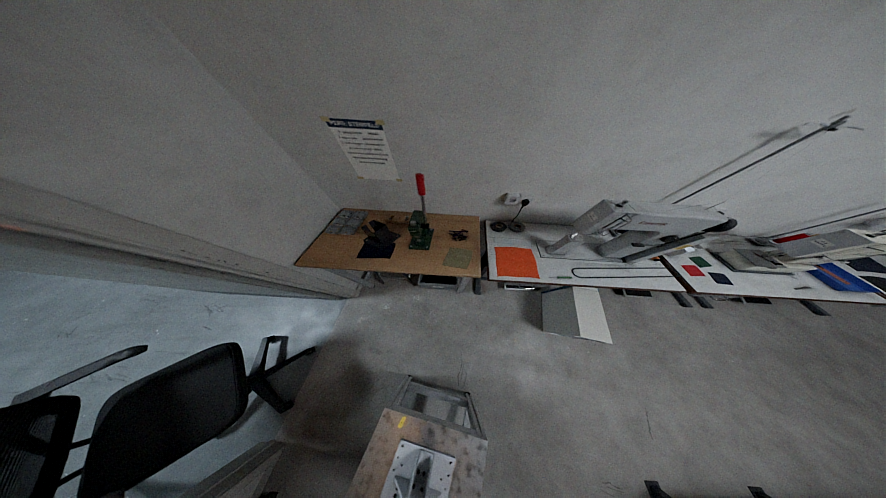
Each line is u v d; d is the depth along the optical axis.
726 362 1.198
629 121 0.541
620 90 0.472
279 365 1.008
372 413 0.954
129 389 0.694
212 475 0.683
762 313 1.457
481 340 1.224
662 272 0.870
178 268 0.543
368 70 0.463
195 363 0.758
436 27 0.387
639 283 0.819
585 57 0.418
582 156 0.662
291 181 0.757
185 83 0.448
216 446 0.852
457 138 0.623
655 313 1.415
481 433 0.671
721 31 0.371
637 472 0.855
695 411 1.018
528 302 1.431
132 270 0.542
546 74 0.450
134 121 0.385
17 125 0.285
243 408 0.693
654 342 1.265
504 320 1.324
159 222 0.432
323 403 0.972
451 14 0.370
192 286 0.929
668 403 1.037
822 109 0.486
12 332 1.133
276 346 1.145
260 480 0.758
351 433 0.901
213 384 0.717
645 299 1.497
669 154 0.634
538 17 0.367
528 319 1.337
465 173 0.771
